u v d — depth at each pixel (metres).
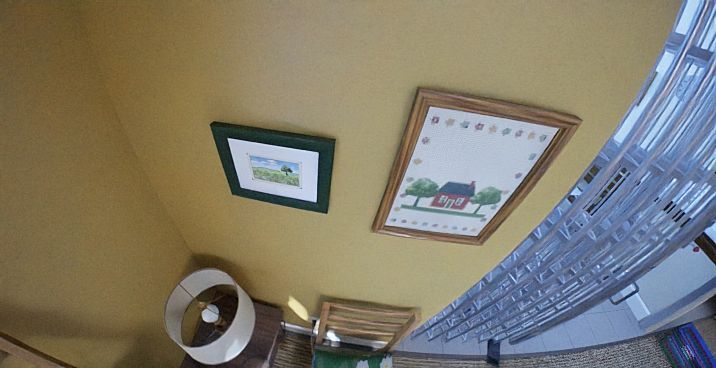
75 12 0.343
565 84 0.273
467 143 0.349
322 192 0.468
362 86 0.345
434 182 0.410
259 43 0.337
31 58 0.280
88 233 0.427
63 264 0.359
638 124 0.311
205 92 0.405
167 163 0.553
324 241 0.606
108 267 0.479
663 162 0.389
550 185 0.374
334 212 0.526
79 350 0.359
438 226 0.484
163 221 0.695
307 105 0.382
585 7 0.214
